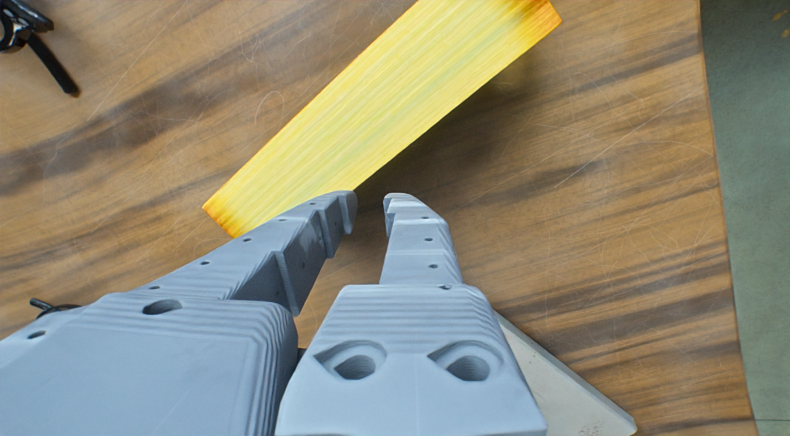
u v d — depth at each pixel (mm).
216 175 227
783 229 929
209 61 201
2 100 225
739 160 878
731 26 781
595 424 251
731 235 950
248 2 187
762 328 1041
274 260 81
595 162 198
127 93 213
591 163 198
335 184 153
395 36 129
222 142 218
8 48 197
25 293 285
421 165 209
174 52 201
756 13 772
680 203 200
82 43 205
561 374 238
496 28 125
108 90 214
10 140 235
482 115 195
